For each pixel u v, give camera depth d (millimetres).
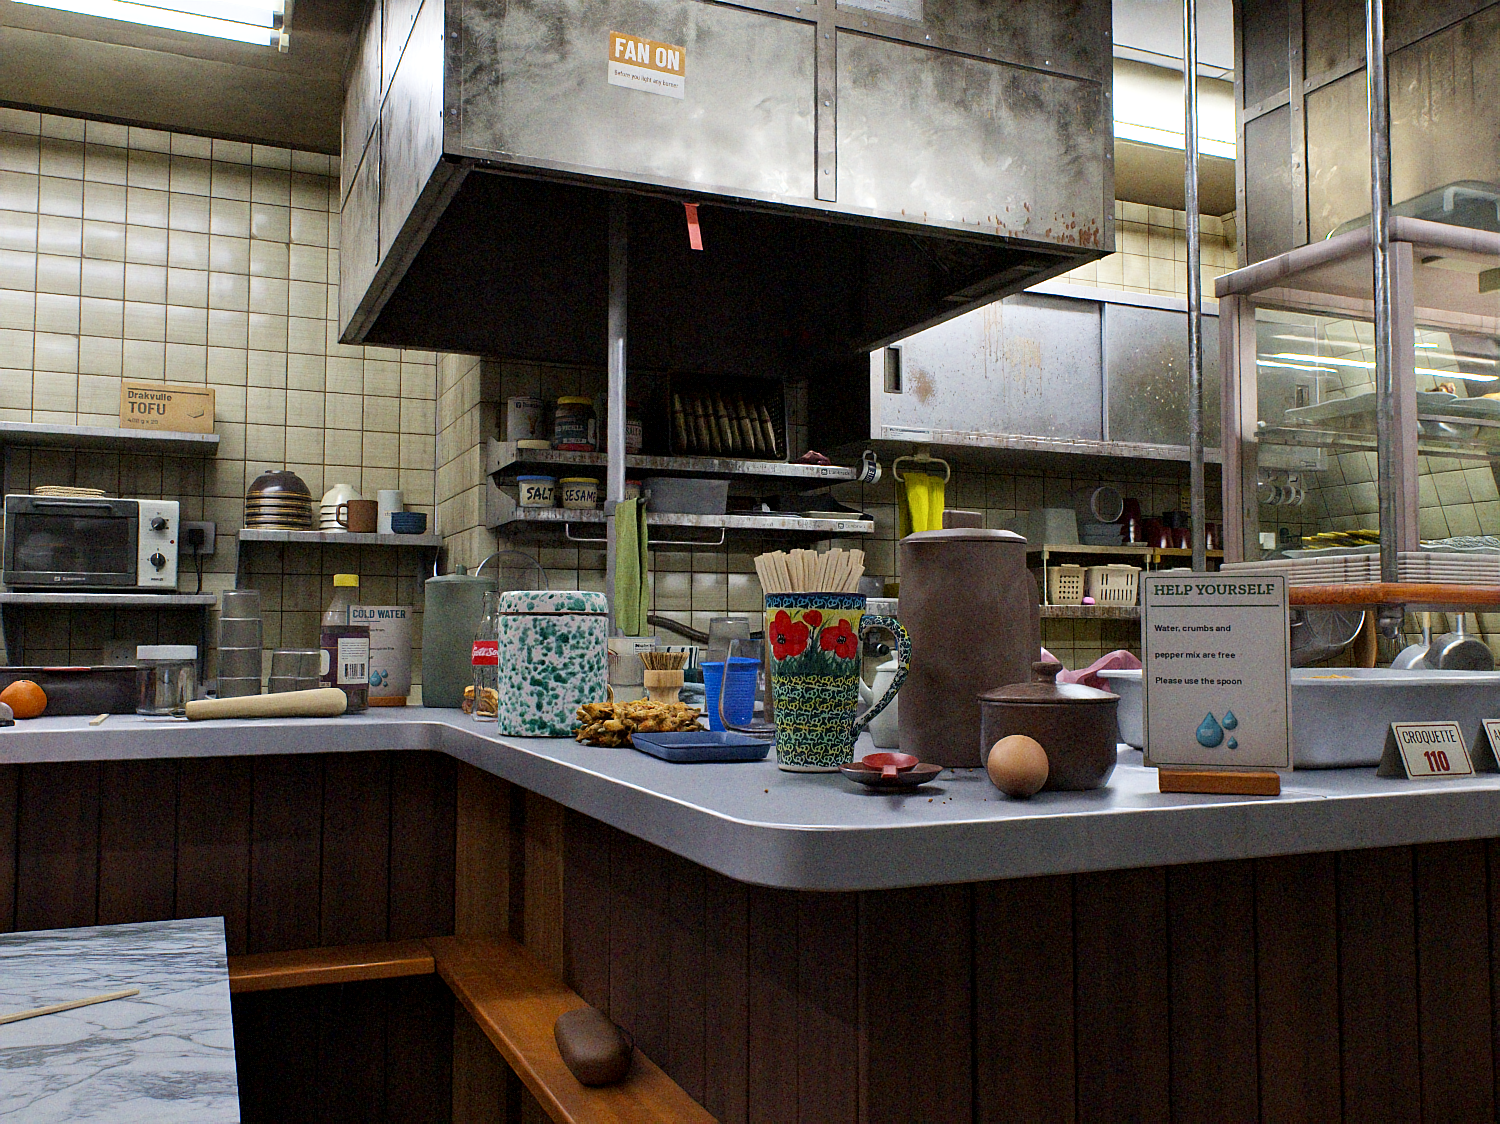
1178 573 991
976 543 1152
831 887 790
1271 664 969
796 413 3489
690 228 1981
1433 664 3780
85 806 1721
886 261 3029
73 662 3285
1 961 1356
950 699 1145
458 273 3132
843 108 2088
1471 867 1190
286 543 3502
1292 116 2496
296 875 1820
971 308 2684
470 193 3156
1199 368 1898
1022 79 2233
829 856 791
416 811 1891
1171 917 1052
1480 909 1191
